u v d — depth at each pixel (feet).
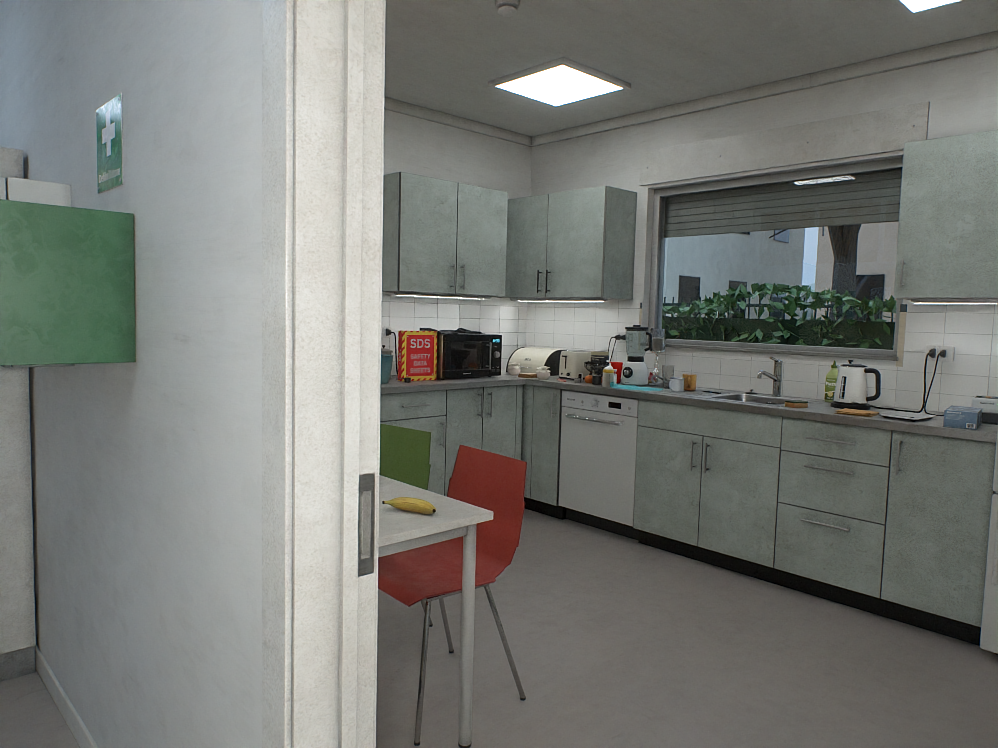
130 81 5.324
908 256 10.904
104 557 6.300
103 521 6.283
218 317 4.282
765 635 9.987
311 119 3.556
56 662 7.866
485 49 12.142
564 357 15.741
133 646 5.765
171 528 5.013
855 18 10.524
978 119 11.135
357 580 3.903
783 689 8.531
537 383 15.442
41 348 5.002
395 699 8.085
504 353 17.987
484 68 13.081
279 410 3.657
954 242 10.454
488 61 12.714
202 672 4.677
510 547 8.010
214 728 4.558
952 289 10.494
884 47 11.594
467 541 7.040
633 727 7.656
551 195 16.187
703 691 8.436
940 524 9.958
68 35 6.570
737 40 11.465
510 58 12.537
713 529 12.539
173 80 4.684
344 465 3.792
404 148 15.503
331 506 3.801
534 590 11.401
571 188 17.217
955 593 9.854
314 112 3.564
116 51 5.545
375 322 3.903
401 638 9.601
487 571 7.997
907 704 8.267
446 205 14.988
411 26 11.249
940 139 10.539
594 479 14.496
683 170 14.901
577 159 17.049
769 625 10.319
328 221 3.663
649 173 15.514
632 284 15.961
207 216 4.351
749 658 9.293
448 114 16.085
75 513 7.007
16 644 8.318
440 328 16.525
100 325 5.245
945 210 10.524
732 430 12.208
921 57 11.562
